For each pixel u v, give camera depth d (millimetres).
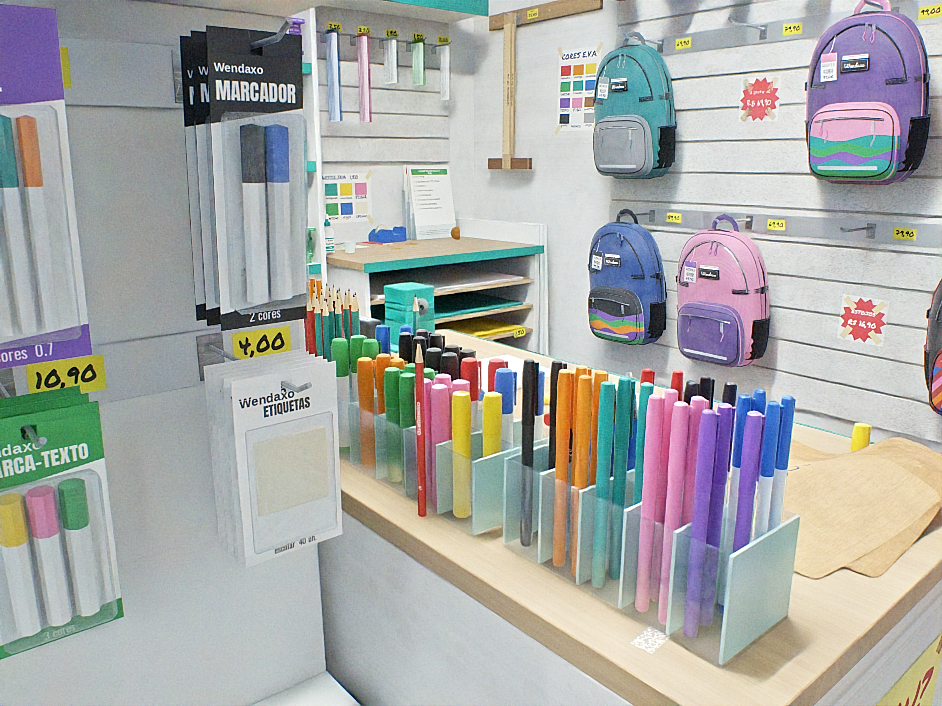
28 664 617
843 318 2116
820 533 652
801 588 583
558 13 2755
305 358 595
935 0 1801
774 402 490
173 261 636
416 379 678
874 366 2069
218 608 725
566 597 576
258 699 774
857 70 1782
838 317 2130
